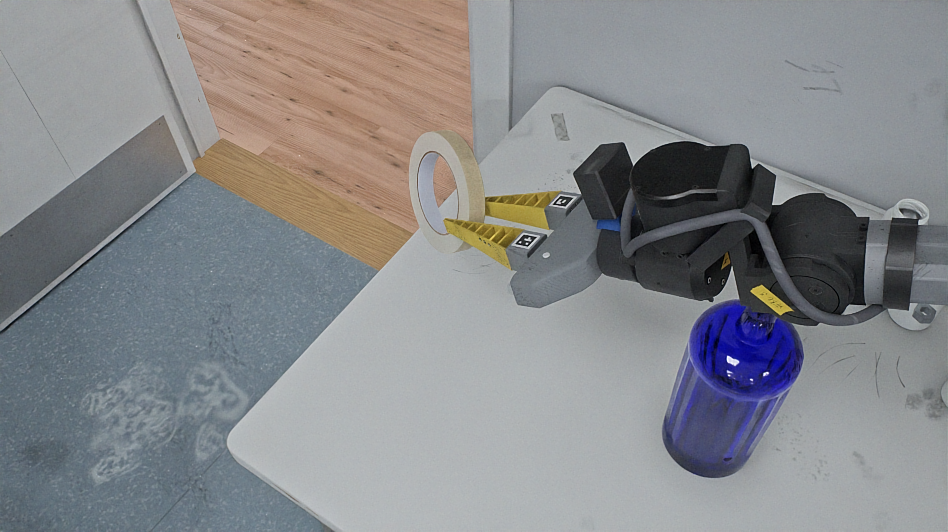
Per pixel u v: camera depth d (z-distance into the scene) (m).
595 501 0.769
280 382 0.865
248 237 2.019
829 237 0.505
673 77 1.062
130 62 1.833
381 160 2.183
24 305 1.871
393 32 2.560
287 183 2.134
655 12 1.009
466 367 0.870
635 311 0.909
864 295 0.500
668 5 0.992
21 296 1.851
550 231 0.991
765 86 0.990
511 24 1.155
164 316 1.870
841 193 1.016
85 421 1.700
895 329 0.882
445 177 2.132
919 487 0.766
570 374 0.860
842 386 0.839
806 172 1.042
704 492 0.771
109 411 1.713
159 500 1.581
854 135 0.965
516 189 1.039
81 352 1.813
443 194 2.092
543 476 0.787
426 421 0.830
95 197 1.912
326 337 0.901
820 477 0.776
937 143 0.911
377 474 0.794
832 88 0.940
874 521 0.747
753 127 1.042
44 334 1.848
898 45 0.861
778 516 0.753
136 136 1.939
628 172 0.570
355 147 2.220
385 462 0.802
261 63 2.480
